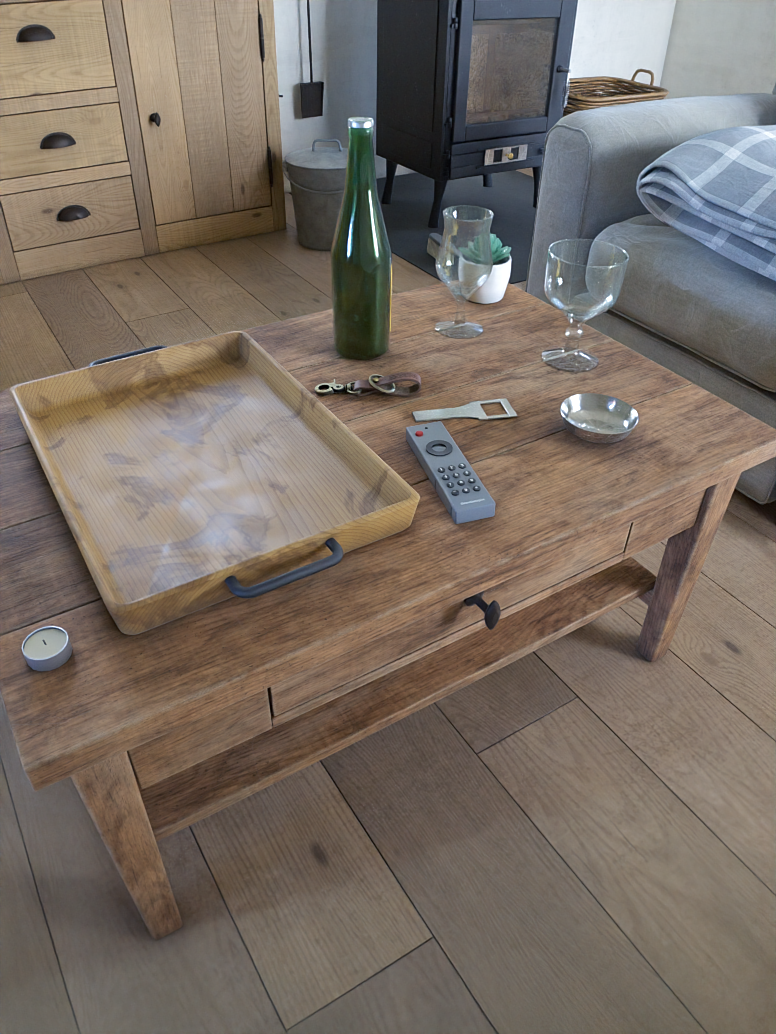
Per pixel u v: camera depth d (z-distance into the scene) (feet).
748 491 4.823
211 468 2.764
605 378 3.382
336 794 3.306
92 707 1.972
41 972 2.709
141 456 2.817
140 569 2.347
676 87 12.208
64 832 3.137
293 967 2.751
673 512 3.141
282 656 2.119
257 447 2.873
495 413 3.133
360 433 3.000
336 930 2.858
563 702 3.706
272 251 8.353
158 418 3.023
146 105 7.387
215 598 2.234
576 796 3.312
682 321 4.726
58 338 6.659
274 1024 2.602
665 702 3.711
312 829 3.177
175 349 3.254
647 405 3.207
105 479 2.704
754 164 4.293
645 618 3.820
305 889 2.979
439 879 3.019
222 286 7.581
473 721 3.614
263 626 2.204
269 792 3.307
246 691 2.107
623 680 3.815
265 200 8.592
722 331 4.481
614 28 11.369
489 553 2.465
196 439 2.910
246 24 7.450
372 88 9.926
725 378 4.699
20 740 1.888
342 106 9.851
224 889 2.971
